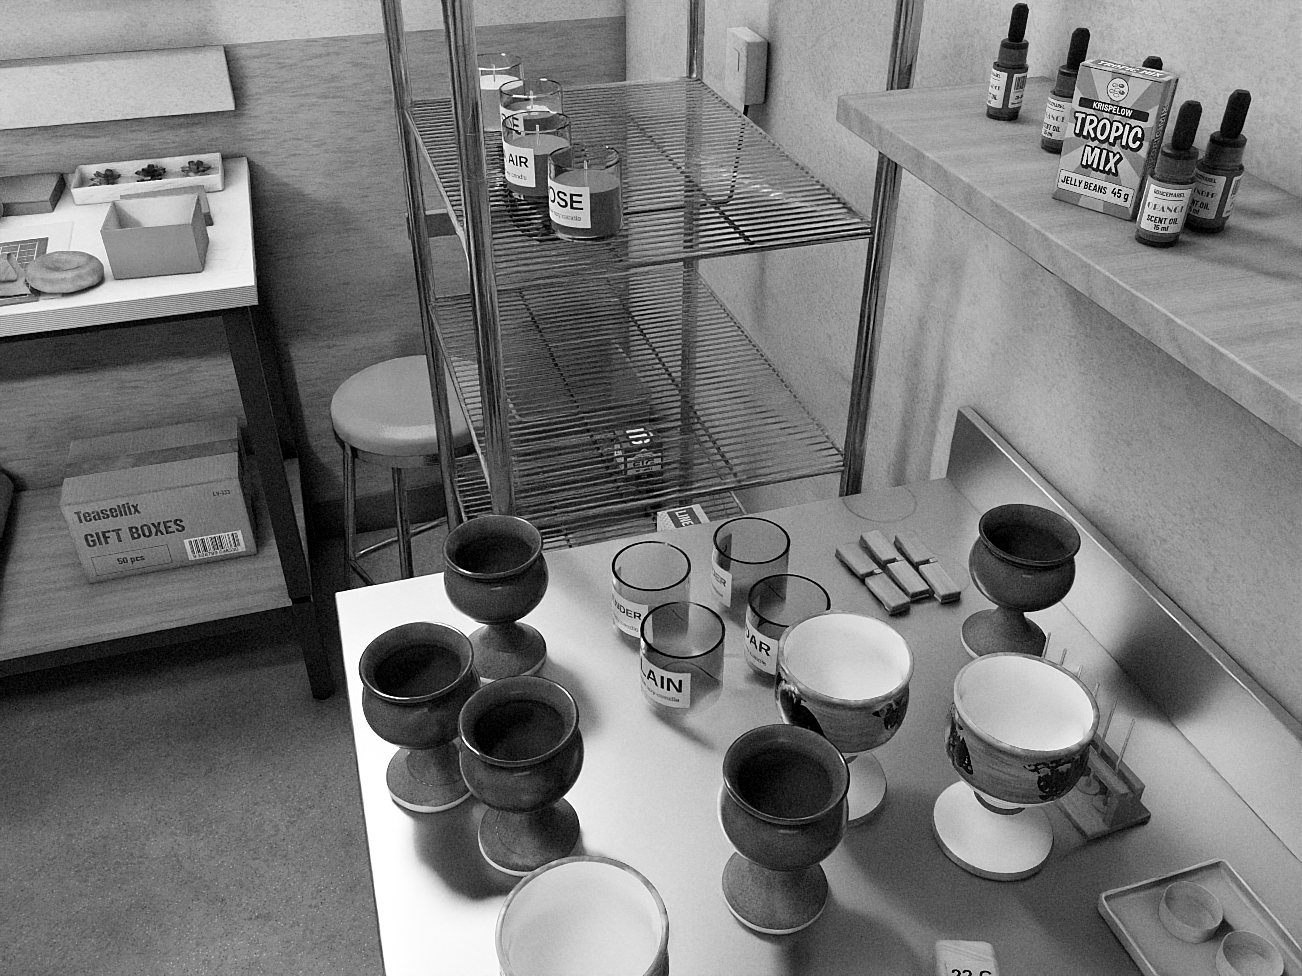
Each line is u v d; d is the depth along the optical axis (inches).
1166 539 37.90
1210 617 36.52
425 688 35.39
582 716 38.32
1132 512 39.34
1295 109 30.11
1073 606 42.44
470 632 41.70
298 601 81.55
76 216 74.16
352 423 74.77
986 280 45.55
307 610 82.22
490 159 51.04
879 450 57.48
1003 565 37.74
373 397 76.95
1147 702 38.93
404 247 91.29
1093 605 41.23
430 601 43.11
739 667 40.26
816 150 58.51
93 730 84.93
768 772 32.08
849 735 31.96
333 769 81.95
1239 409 33.81
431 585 43.87
